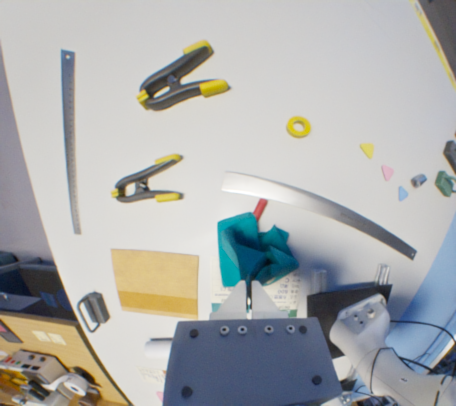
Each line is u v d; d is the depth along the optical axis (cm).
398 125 17.7
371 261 41.6
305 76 9.5
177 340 8.1
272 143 18.5
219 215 24.5
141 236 19.9
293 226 30.5
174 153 12.8
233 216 25.3
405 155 23.4
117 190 11.3
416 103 12.9
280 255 26.9
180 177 17.0
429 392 21.3
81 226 11.0
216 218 24.6
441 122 15.7
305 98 12.9
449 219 39.0
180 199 19.6
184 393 6.4
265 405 7.5
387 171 25.8
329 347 53.0
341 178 26.0
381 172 26.2
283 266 25.8
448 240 45.2
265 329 10.2
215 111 11.1
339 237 34.8
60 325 18.2
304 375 9.2
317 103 13.9
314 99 13.2
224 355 8.6
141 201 16.0
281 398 8.0
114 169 9.5
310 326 11.8
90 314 19.1
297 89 11.3
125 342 30.3
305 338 11.0
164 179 15.8
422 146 21.4
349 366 74.0
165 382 6.4
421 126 17.3
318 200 27.9
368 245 38.2
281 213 28.1
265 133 16.8
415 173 27.0
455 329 101.1
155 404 50.5
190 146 14.0
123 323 27.4
